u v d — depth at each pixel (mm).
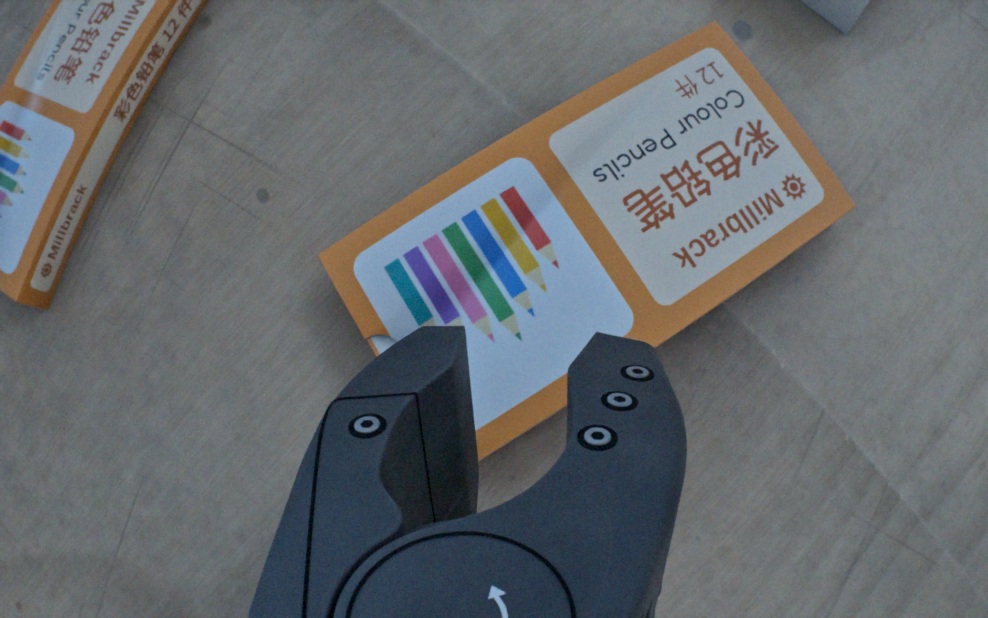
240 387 289
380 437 141
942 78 289
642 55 299
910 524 261
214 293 296
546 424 279
